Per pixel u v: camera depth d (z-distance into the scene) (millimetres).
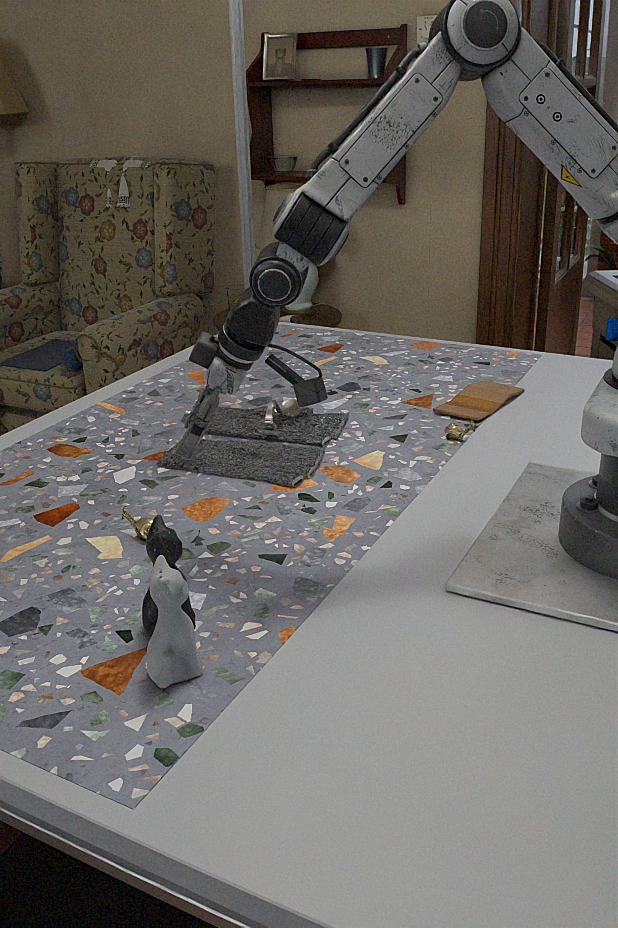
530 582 850
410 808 603
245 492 1076
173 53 3045
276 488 1084
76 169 3208
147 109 3185
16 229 3726
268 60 2795
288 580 885
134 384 1475
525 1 2437
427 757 649
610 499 867
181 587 701
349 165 716
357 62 2752
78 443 1238
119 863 631
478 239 2796
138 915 1243
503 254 2761
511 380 1438
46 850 1355
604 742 657
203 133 3115
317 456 1157
